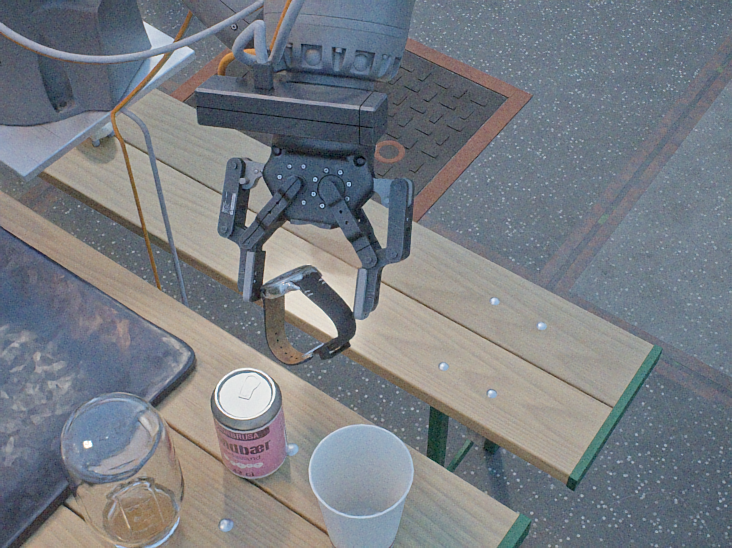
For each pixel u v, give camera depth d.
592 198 2.363
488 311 1.598
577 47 2.665
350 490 1.050
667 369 2.094
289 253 1.666
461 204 2.354
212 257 1.662
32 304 1.232
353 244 0.795
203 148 1.803
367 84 0.785
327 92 0.722
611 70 2.614
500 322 1.585
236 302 2.196
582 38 2.685
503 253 2.270
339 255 1.663
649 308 2.182
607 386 1.518
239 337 2.143
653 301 2.193
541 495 1.933
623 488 1.940
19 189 2.386
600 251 2.272
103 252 2.276
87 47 1.343
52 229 1.303
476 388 1.517
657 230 2.307
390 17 0.759
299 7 0.693
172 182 1.757
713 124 2.500
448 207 2.349
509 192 2.375
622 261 2.256
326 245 1.675
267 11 0.773
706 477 1.953
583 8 2.756
